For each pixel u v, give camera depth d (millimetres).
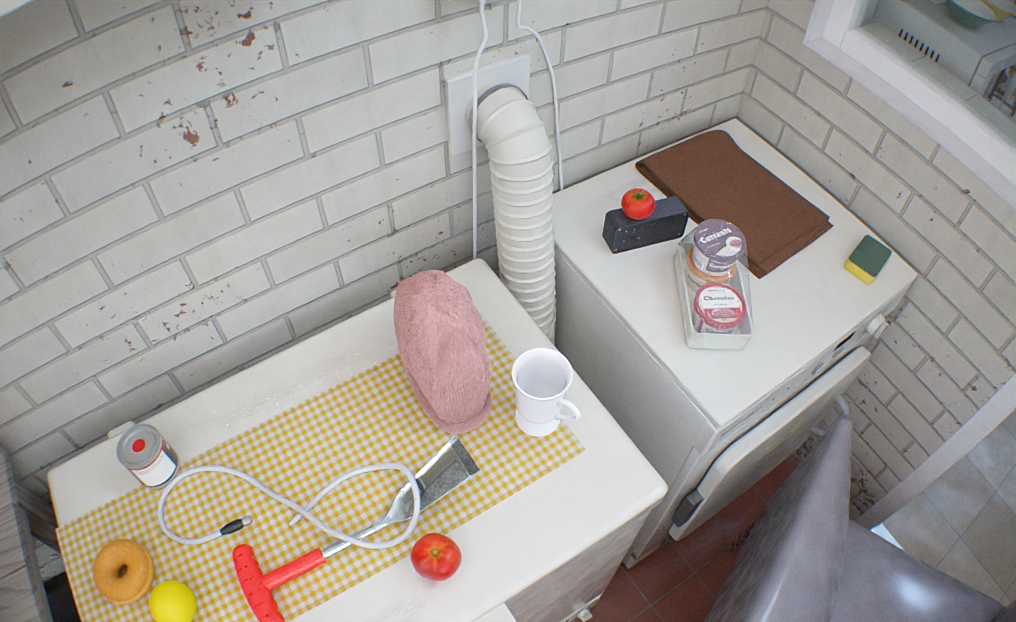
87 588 795
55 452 997
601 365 1274
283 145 885
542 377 967
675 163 1318
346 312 1218
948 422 1308
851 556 1230
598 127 1255
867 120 1190
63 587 1181
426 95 969
